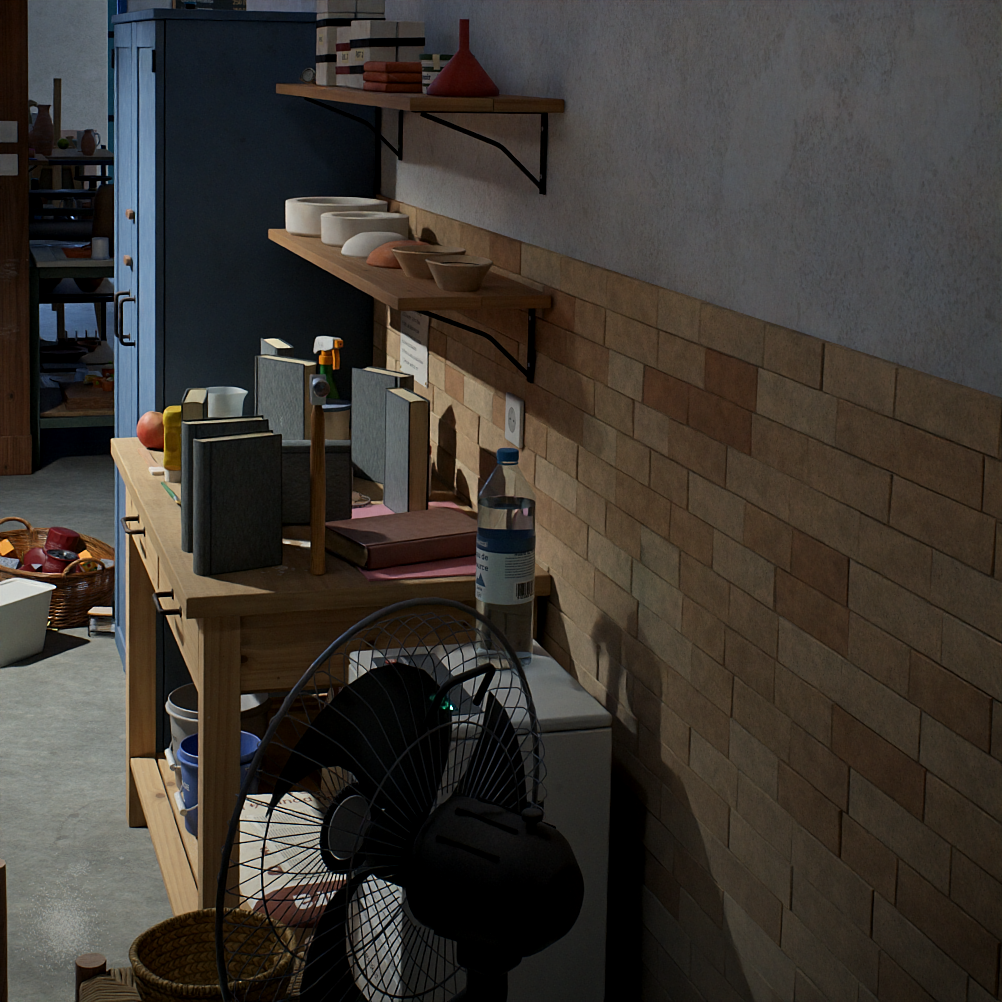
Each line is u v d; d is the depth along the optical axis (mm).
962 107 1885
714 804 2471
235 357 4250
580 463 2973
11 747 4622
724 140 2449
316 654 3046
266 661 3023
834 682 2140
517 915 1582
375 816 1785
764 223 2334
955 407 1880
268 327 4264
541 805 2608
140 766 4092
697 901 2531
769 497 2302
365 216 3903
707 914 2506
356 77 3574
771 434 2294
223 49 4168
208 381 4238
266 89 4205
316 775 4061
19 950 3582
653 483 2669
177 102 4152
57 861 3978
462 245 3608
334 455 3386
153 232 4192
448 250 3360
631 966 2778
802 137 2230
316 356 4304
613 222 2849
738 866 2401
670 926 2626
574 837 2629
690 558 2544
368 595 3019
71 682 5105
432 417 3841
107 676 5160
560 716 2611
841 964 2132
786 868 2265
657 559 2657
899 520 1991
